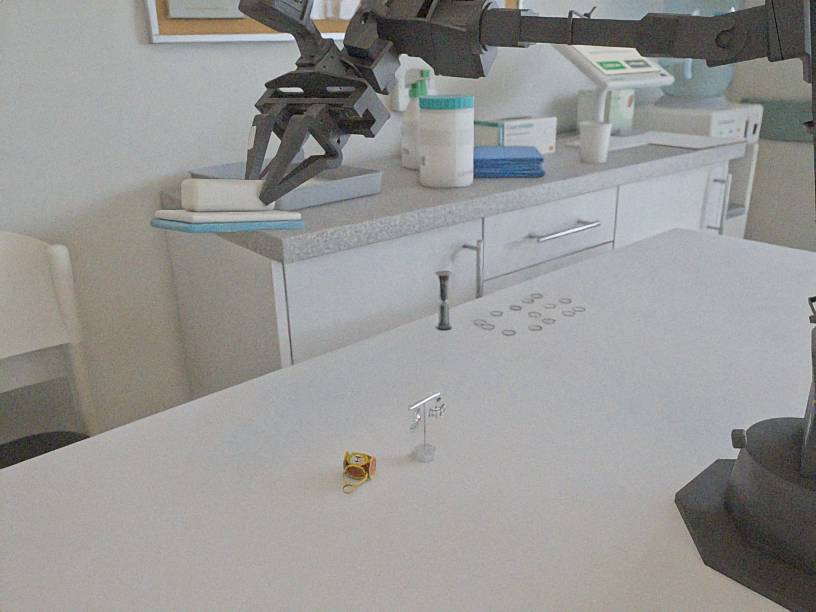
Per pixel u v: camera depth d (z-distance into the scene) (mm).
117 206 1318
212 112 1386
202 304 1323
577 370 908
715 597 534
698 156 1669
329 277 1116
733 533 589
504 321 1074
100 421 1412
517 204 1299
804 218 2535
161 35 1267
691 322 1052
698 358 933
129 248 1354
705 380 873
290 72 596
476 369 918
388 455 731
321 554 591
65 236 1274
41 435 1160
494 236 1341
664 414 796
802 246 2564
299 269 1076
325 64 583
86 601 547
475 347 985
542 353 960
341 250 1069
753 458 567
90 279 1323
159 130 1330
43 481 702
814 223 2512
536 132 1658
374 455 731
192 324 1399
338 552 592
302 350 1122
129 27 1247
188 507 656
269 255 1038
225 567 579
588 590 544
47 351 1206
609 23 525
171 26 1279
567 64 2019
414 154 1503
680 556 578
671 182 1697
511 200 1285
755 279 1230
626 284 1222
